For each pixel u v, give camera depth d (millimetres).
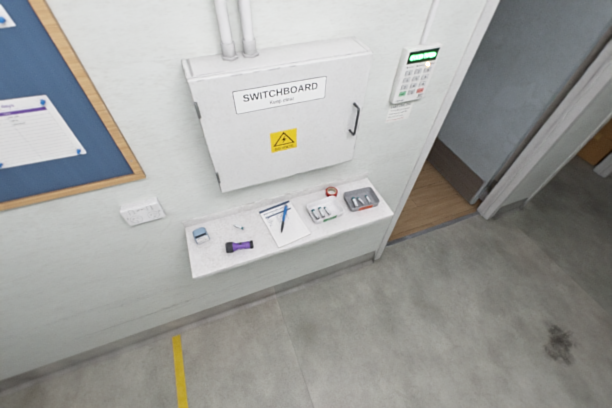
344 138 899
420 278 1986
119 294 1265
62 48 562
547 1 1551
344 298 1884
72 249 975
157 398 1515
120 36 596
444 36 886
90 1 541
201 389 1545
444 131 2479
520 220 2332
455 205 2419
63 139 693
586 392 1574
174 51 652
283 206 1160
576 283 1987
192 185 959
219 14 597
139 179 846
